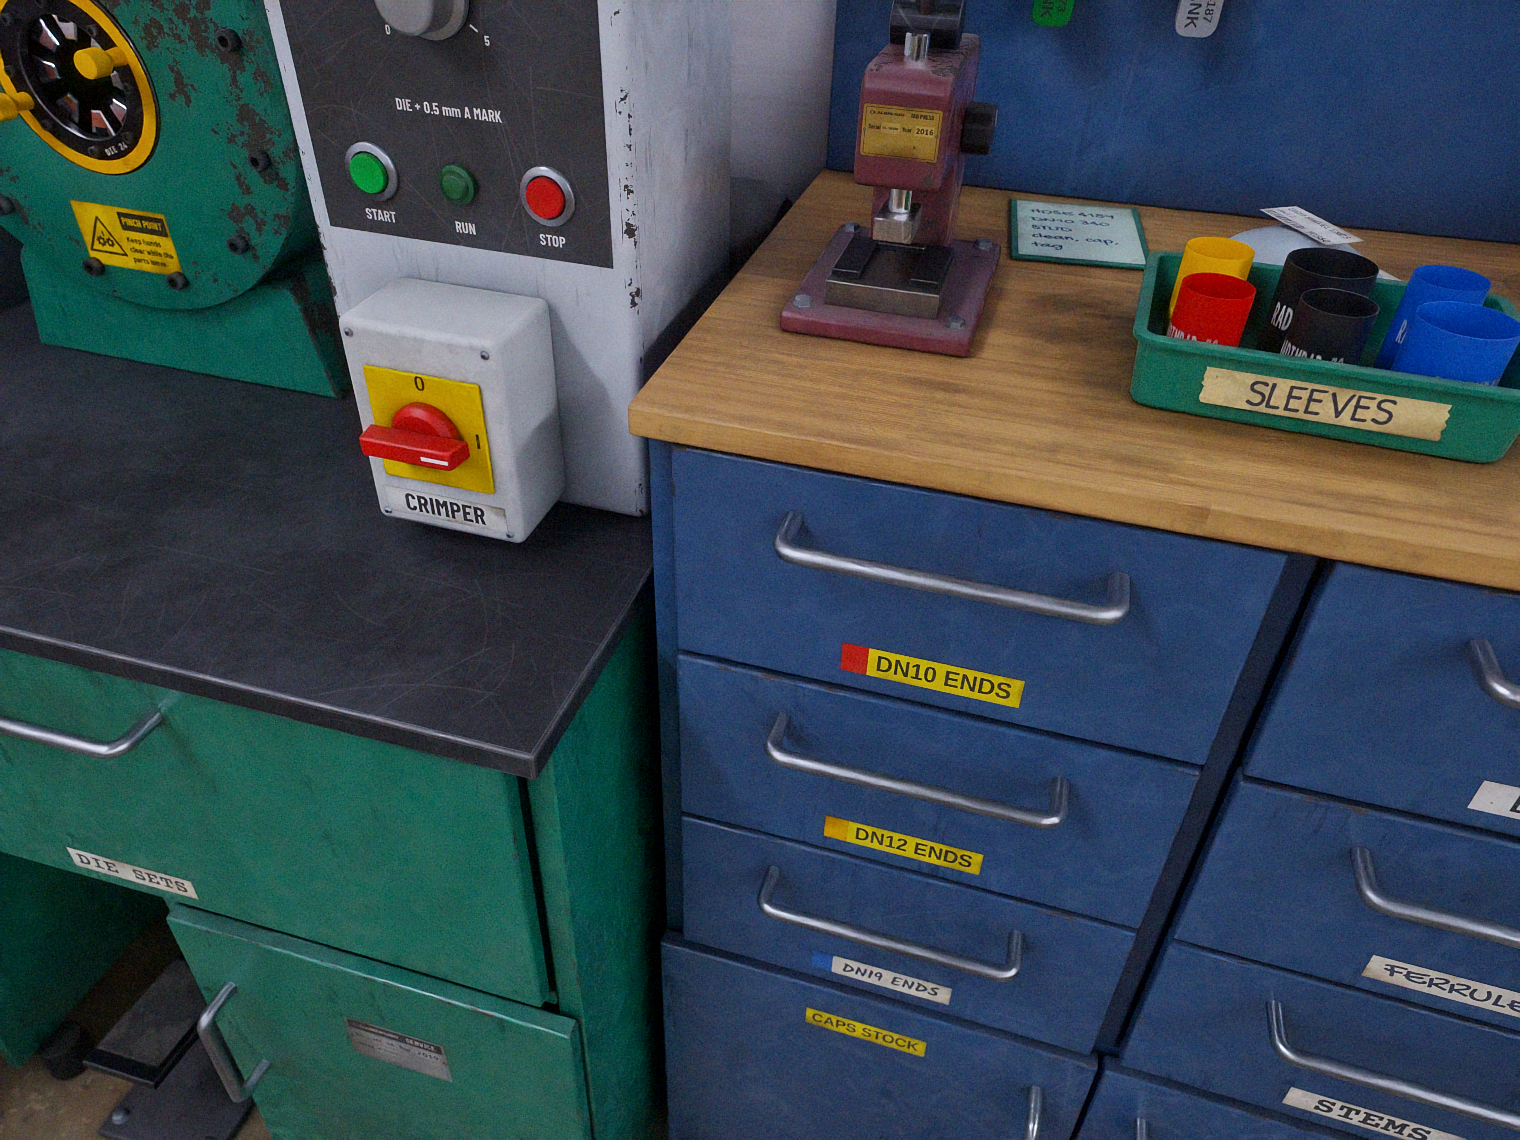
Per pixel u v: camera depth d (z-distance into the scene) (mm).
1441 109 794
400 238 706
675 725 768
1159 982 754
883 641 647
